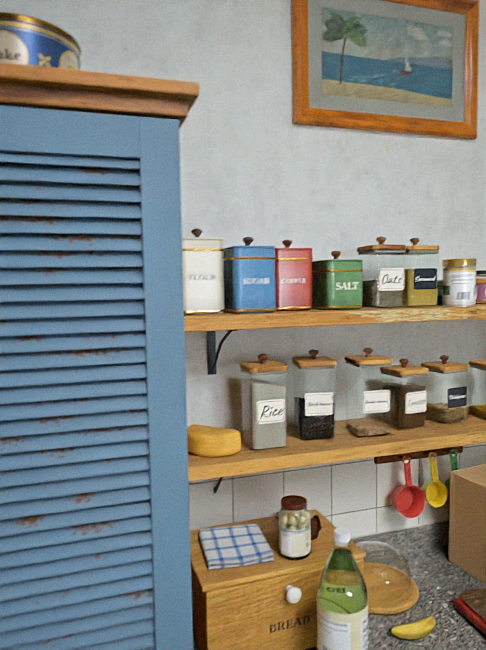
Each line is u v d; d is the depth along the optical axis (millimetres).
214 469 1141
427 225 1544
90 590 850
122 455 846
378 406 1310
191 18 1295
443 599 1339
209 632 1079
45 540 819
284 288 1266
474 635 1200
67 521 827
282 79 1377
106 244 817
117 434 844
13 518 812
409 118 1485
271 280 1197
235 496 1410
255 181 1374
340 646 1008
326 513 1499
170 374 858
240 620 1100
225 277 1233
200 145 1323
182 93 812
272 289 1199
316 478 1481
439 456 1606
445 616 1270
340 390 1493
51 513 829
